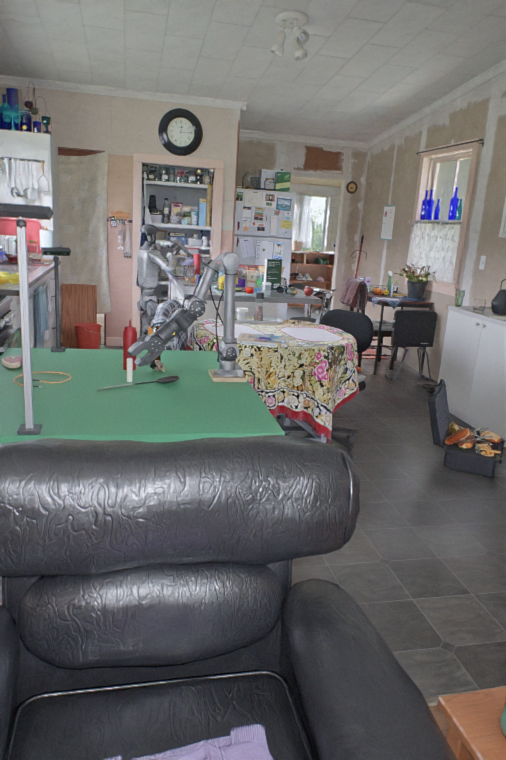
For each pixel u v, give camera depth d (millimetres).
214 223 6204
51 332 4968
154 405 1978
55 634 1171
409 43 4388
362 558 2566
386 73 5000
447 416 3926
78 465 1164
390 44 4419
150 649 1209
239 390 2217
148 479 1172
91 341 5899
